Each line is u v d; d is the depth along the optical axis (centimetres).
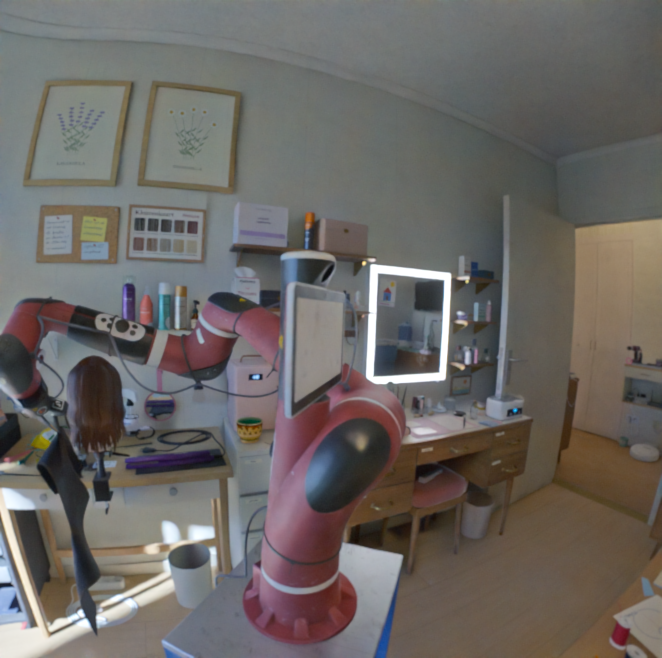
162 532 147.4
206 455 114.2
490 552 169.3
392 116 176.1
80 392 84.5
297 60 150.9
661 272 273.3
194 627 47.3
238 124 145.5
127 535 140.9
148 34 120.8
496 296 217.2
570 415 271.9
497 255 214.9
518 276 196.3
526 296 201.7
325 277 55.0
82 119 117.7
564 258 222.6
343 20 122.8
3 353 51.7
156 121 130.6
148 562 144.4
